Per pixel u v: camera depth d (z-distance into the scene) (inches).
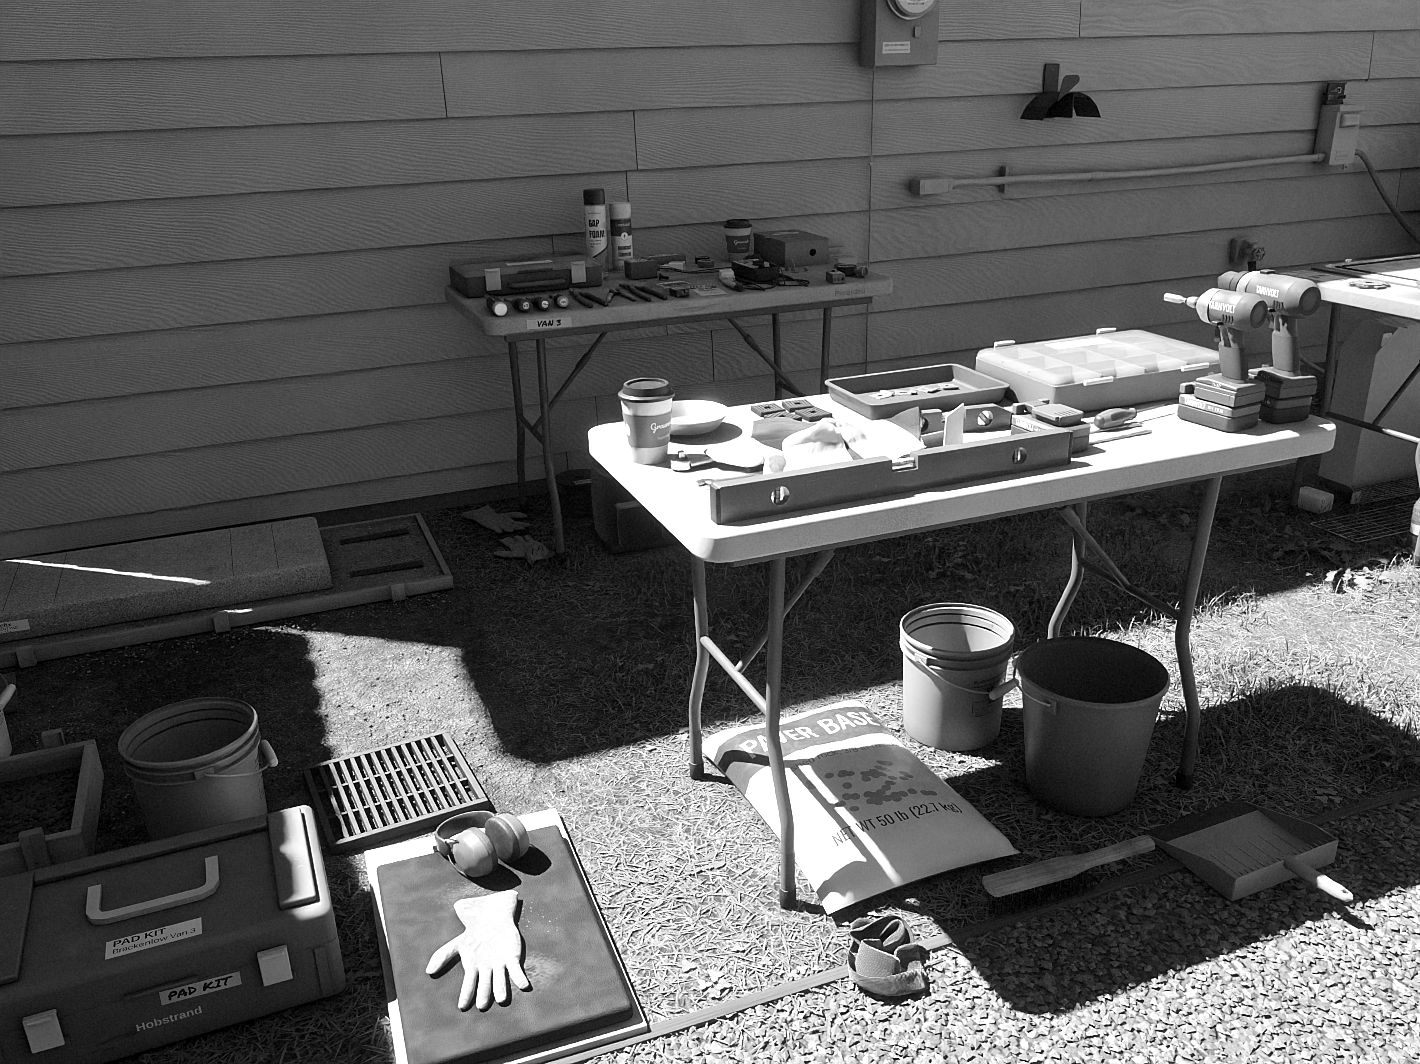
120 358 132.80
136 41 123.02
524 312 123.29
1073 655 93.68
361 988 74.32
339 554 136.93
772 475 67.03
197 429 138.33
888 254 164.79
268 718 105.41
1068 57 165.18
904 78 156.84
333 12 129.08
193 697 109.30
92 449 134.75
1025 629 117.98
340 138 133.68
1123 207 177.37
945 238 167.47
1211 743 96.64
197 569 125.70
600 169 145.61
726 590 128.15
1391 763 92.57
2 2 117.89
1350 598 122.49
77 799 87.92
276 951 70.01
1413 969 73.54
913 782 87.28
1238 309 77.19
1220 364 79.92
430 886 80.36
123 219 128.30
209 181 129.97
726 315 131.64
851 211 160.84
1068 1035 69.40
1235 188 184.24
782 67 150.17
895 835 82.14
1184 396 81.89
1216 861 83.40
